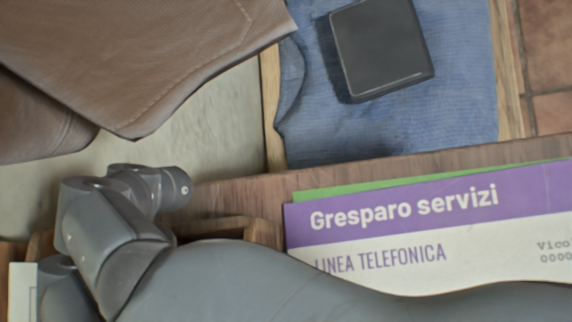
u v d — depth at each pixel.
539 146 0.321
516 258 0.311
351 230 0.339
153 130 0.274
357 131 0.714
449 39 0.684
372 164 0.346
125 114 0.258
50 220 0.395
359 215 0.340
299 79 0.775
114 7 0.211
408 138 0.685
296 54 0.784
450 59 0.680
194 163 0.602
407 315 0.092
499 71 0.711
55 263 0.167
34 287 0.276
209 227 0.315
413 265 0.325
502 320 0.084
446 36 0.685
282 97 0.784
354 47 0.697
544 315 0.083
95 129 0.360
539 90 1.103
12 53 0.212
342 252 0.338
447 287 0.318
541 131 1.088
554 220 0.309
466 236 0.320
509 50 0.713
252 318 0.098
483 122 0.664
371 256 0.333
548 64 1.104
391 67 0.680
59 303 0.149
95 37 0.220
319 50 0.757
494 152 0.327
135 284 0.114
